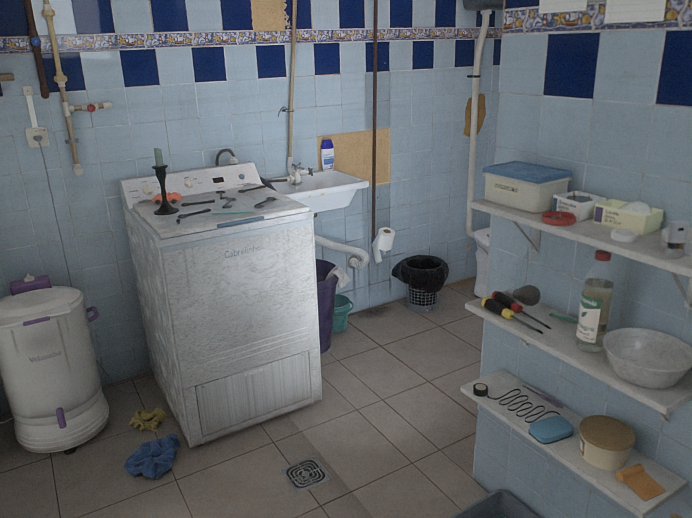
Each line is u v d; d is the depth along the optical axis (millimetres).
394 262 3391
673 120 1157
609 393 1440
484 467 1965
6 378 2082
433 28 3047
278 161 2804
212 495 1994
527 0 1409
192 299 2012
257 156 2739
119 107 2353
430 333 3070
